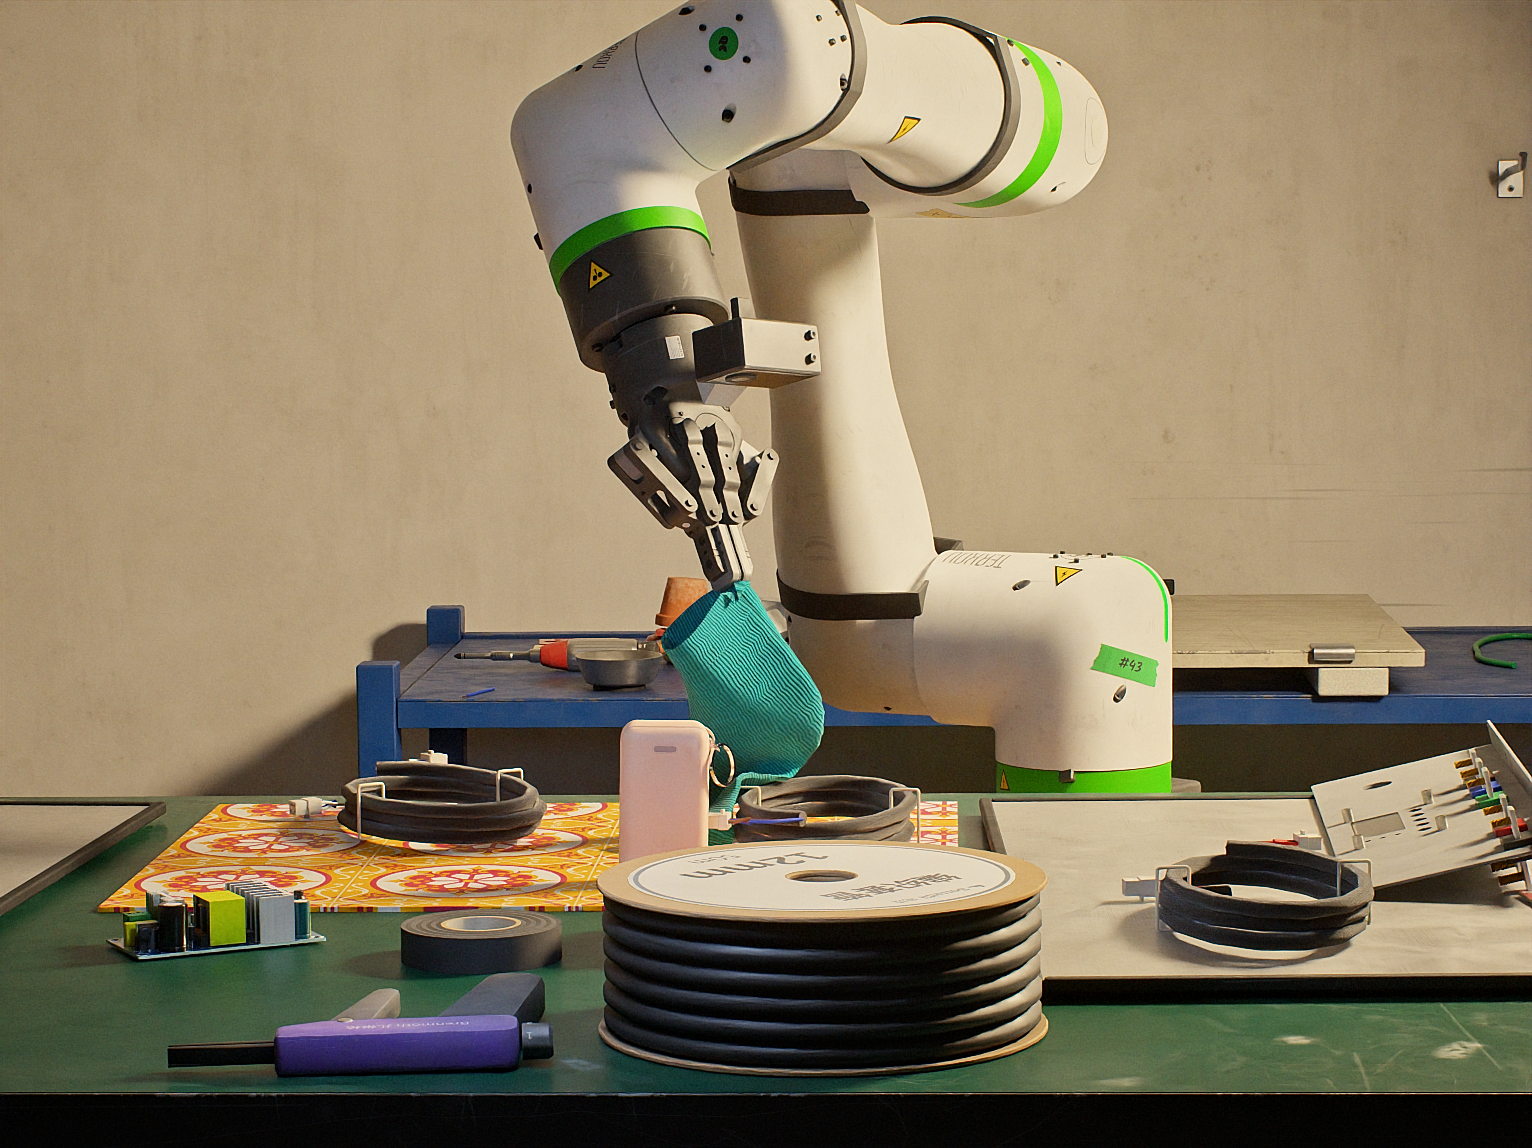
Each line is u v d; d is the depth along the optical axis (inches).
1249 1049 74.49
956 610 119.91
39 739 184.38
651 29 99.48
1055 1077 72.33
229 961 84.10
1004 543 181.42
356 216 181.36
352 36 180.58
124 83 181.27
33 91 181.49
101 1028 77.48
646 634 179.03
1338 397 180.08
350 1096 71.66
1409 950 81.85
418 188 181.10
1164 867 84.05
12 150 181.80
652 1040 74.00
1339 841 94.25
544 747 183.32
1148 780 119.25
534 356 181.60
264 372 182.24
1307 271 179.60
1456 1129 70.78
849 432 119.49
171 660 183.74
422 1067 73.07
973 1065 73.38
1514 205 178.89
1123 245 179.87
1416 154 178.87
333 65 180.75
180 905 84.39
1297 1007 78.23
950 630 119.84
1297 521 180.71
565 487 182.11
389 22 180.44
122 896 91.33
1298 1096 70.86
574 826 100.67
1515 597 180.58
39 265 182.25
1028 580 119.55
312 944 85.90
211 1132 71.84
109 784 184.43
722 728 97.67
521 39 180.24
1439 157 178.84
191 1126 71.85
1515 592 180.56
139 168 181.61
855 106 100.77
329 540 182.85
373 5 180.40
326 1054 72.97
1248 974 79.55
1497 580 180.55
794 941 72.42
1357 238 179.36
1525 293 179.25
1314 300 179.71
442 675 165.94
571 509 182.20
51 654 183.97
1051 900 88.02
